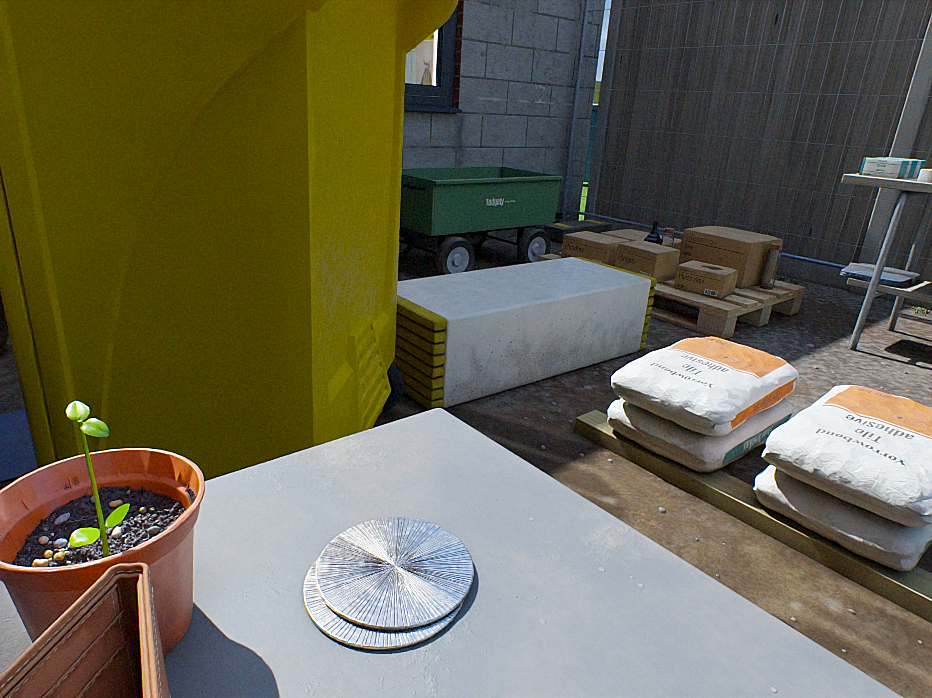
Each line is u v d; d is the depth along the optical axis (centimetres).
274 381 113.3
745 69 405.9
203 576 39.3
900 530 132.9
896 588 132.1
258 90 95.1
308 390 113.2
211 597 37.7
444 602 37.4
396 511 46.5
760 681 34.1
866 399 163.1
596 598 39.3
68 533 34.3
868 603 132.6
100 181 101.4
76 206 103.5
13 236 106.0
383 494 48.5
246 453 119.8
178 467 36.2
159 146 98.2
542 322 221.4
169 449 121.6
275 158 98.5
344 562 40.2
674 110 449.1
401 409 204.8
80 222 104.4
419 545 42.1
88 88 96.2
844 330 309.5
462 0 395.4
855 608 131.0
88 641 25.5
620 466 178.9
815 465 139.5
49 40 94.2
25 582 27.8
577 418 194.7
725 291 300.5
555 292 228.2
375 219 155.1
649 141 469.8
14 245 106.4
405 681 32.9
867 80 354.8
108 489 36.4
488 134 441.7
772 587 135.6
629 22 463.1
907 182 258.5
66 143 99.8
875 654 119.8
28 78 96.7
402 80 158.9
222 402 116.2
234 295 108.0
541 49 447.9
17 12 93.3
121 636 27.4
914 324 325.4
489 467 52.9
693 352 189.1
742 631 37.4
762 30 393.0
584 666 34.4
